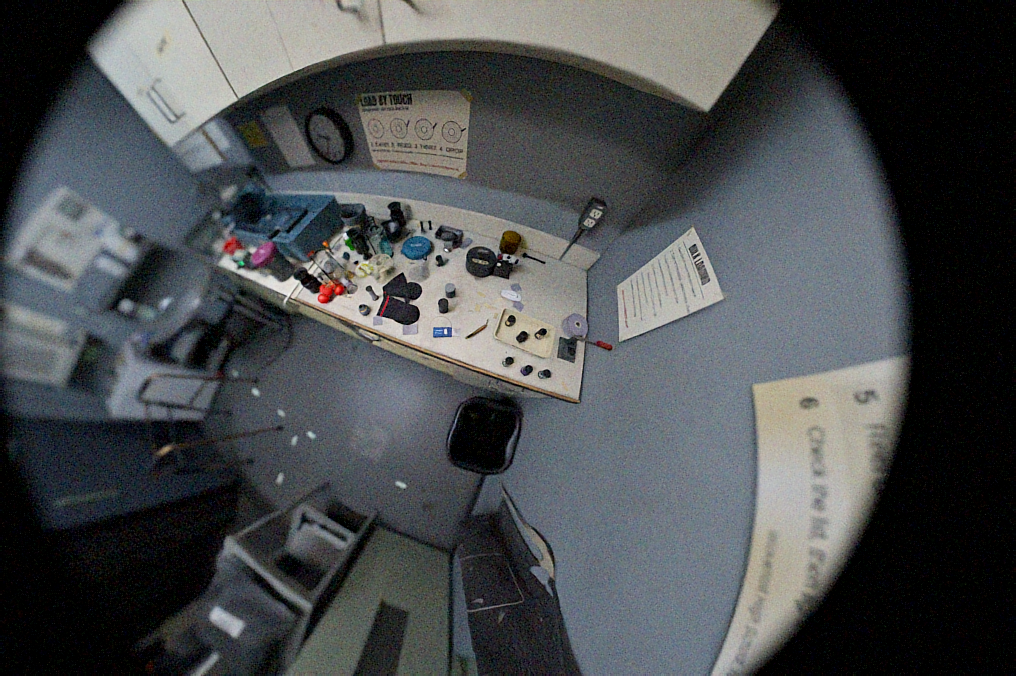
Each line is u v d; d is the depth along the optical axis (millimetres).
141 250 578
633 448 277
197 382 1065
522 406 994
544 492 481
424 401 1352
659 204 346
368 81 336
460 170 557
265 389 1333
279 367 1417
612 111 255
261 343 1501
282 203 760
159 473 397
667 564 108
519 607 229
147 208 579
